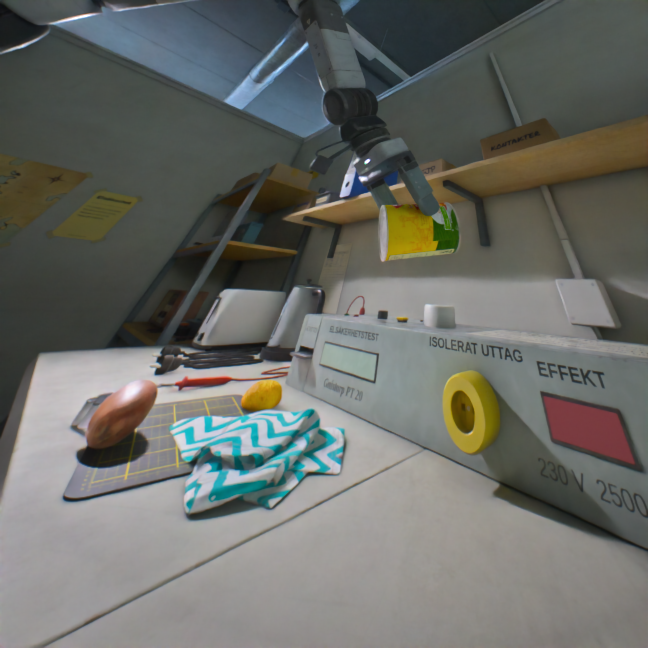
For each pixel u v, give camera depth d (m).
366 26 2.456
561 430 0.289
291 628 0.158
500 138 0.735
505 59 1.337
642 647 0.158
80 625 0.155
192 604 0.167
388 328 0.499
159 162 1.786
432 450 0.349
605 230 0.617
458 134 1.197
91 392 0.475
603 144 0.564
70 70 1.667
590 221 0.648
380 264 1.001
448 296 0.756
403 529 0.229
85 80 1.699
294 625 0.159
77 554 0.193
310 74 3.031
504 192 0.835
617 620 0.171
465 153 1.088
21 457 0.294
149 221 1.612
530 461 0.290
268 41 2.657
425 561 0.202
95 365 0.628
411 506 0.255
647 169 0.641
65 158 1.476
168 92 2.034
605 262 0.580
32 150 1.402
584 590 0.188
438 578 0.190
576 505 0.255
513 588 0.186
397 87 2.022
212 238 1.688
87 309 1.297
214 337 0.849
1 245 1.204
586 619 0.170
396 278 0.912
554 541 0.225
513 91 1.141
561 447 0.282
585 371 0.306
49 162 1.426
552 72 1.062
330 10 0.404
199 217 1.809
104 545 0.201
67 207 1.400
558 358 0.327
